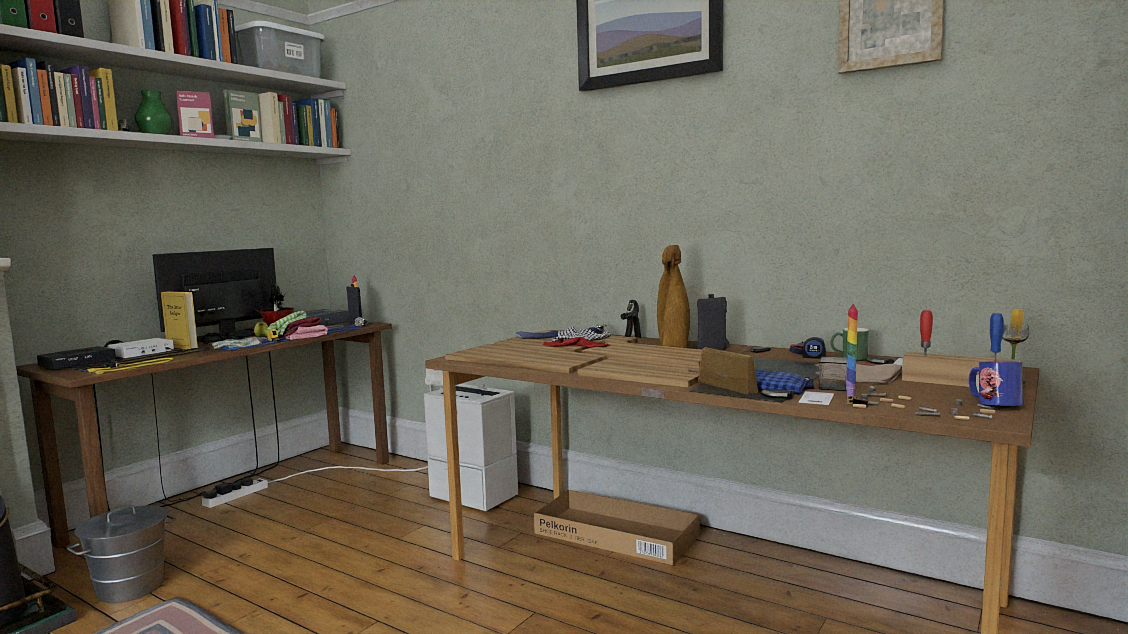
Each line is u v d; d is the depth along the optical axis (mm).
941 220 2239
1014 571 2238
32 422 2836
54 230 2860
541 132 3032
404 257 3594
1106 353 2051
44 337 2853
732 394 1898
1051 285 2103
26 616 2183
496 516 2976
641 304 2875
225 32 3151
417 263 3548
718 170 2621
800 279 2508
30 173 2783
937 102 2202
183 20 2993
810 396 1864
